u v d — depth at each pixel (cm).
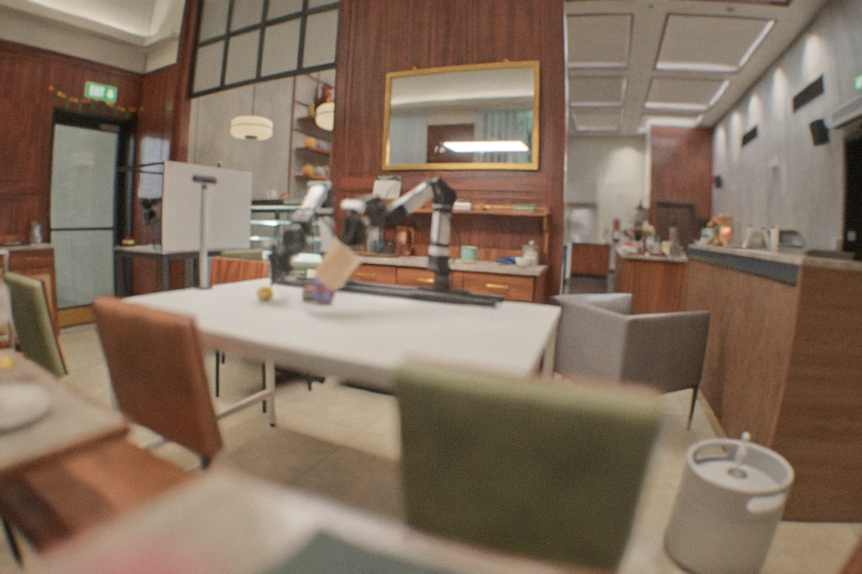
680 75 711.5
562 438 61.3
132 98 410.9
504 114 280.7
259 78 367.3
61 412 66.7
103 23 350.6
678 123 1052.6
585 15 544.6
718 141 960.5
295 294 181.1
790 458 133.6
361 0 317.5
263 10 361.7
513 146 280.4
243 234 356.5
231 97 461.1
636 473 57.7
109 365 112.0
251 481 56.4
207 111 432.6
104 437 63.4
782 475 119.3
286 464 192.9
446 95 295.1
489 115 284.7
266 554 42.0
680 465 191.7
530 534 67.9
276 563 40.6
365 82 321.2
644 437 56.1
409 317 145.4
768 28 466.8
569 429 60.7
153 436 201.7
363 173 327.3
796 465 132.4
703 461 143.2
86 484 86.1
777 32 469.3
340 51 326.8
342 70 327.2
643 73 734.5
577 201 1244.2
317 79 597.7
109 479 90.4
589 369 225.9
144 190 422.5
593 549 63.7
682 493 128.0
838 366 125.2
